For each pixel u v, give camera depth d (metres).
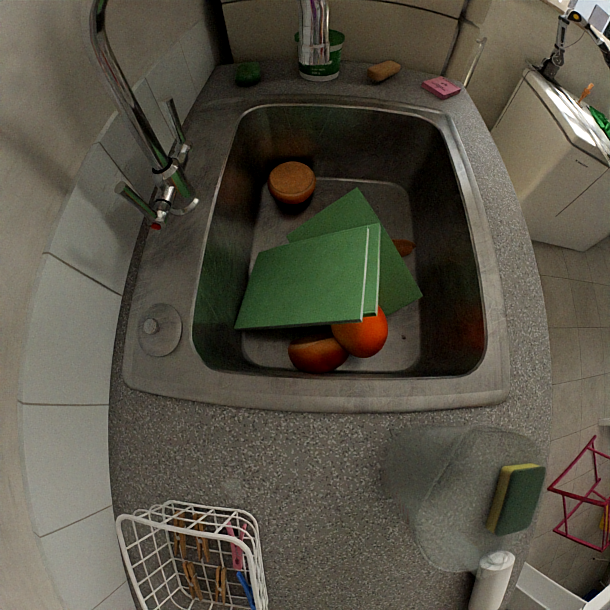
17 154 0.128
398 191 0.613
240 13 0.377
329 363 0.416
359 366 0.502
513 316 0.322
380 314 0.419
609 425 0.921
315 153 0.551
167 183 0.300
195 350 0.313
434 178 0.466
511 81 0.939
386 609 0.206
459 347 0.376
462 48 0.411
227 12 0.369
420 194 0.537
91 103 0.206
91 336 0.267
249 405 0.292
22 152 0.134
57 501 0.156
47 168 0.175
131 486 0.259
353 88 0.454
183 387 0.296
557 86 0.676
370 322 0.398
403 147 0.512
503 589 0.163
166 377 0.300
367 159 0.557
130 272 0.341
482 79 1.001
